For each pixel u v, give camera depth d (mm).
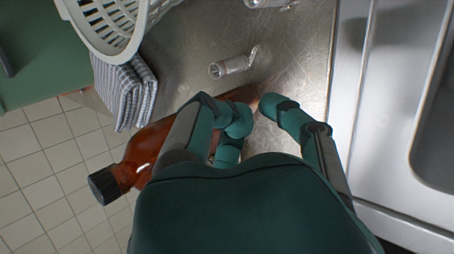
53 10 489
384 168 241
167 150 92
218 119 139
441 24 175
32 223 1203
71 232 1360
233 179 70
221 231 59
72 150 1266
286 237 57
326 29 222
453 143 271
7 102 494
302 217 59
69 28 510
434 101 334
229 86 336
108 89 479
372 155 244
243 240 58
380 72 212
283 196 61
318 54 235
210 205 64
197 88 387
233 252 56
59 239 1319
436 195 219
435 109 329
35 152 1146
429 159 247
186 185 70
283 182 63
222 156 167
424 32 183
